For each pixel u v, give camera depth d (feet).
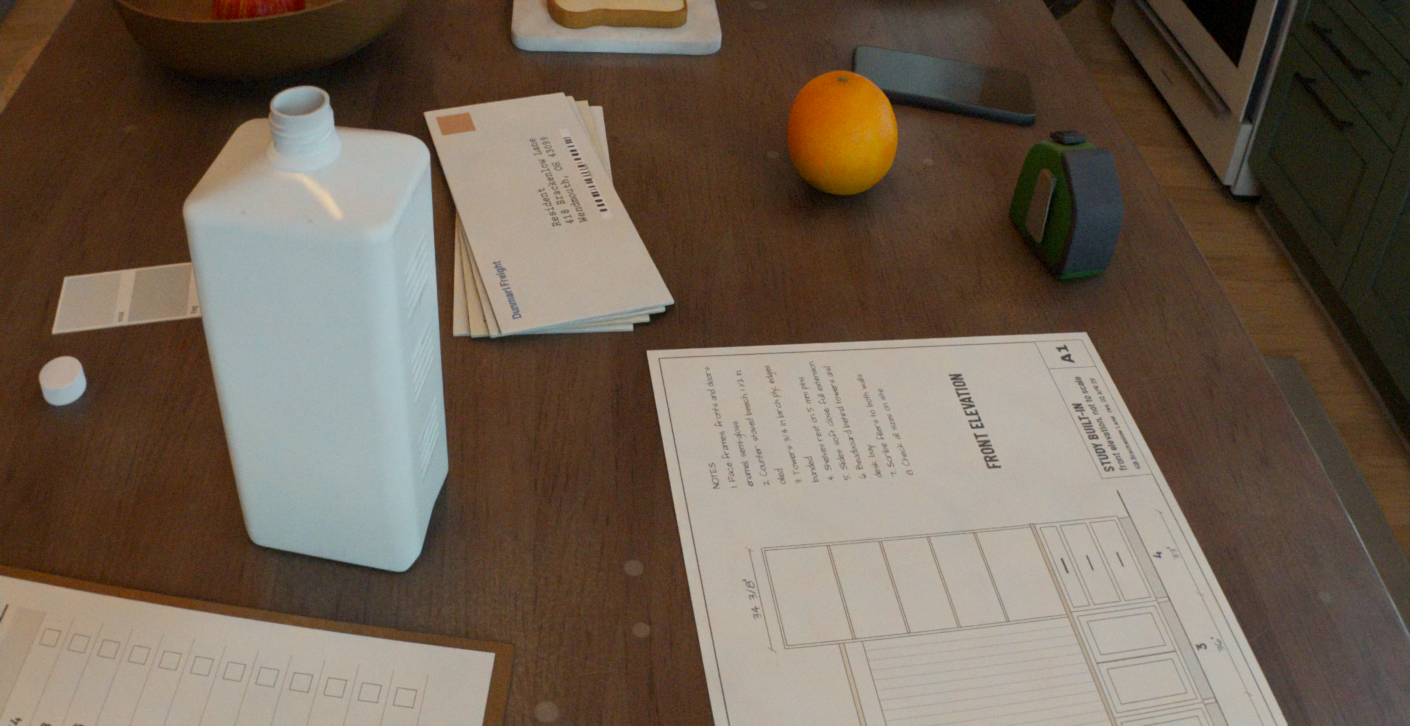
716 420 2.216
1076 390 2.370
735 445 2.175
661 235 2.610
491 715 1.719
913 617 1.932
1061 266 2.592
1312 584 2.051
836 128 2.621
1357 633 1.973
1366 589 2.050
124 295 2.307
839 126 2.620
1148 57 9.975
